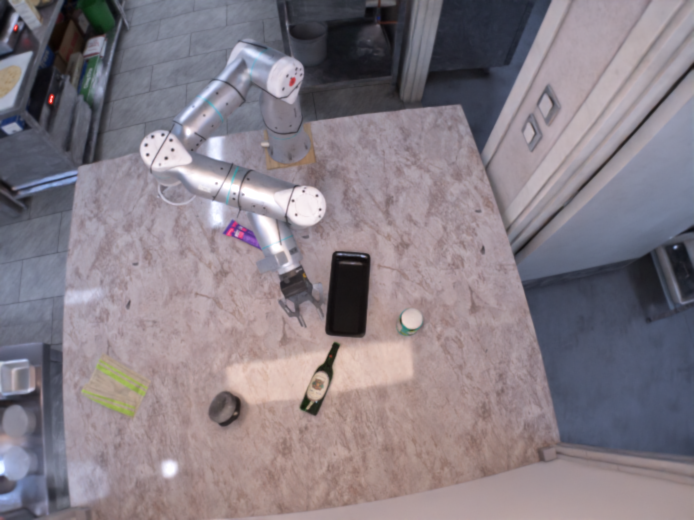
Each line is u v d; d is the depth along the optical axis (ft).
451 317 4.037
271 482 3.494
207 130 3.423
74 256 4.320
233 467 3.541
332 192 4.554
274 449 3.606
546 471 3.084
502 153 4.535
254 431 3.665
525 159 4.028
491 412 3.694
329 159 4.711
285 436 3.649
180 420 3.694
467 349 3.919
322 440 3.635
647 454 2.229
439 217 4.431
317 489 3.471
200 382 3.830
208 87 3.409
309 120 8.551
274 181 3.269
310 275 4.213
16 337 6.893
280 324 4.034
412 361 3.889
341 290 4.149
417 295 4.123
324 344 3.960
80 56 8.190
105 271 4.250
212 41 9.567
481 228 4.379
